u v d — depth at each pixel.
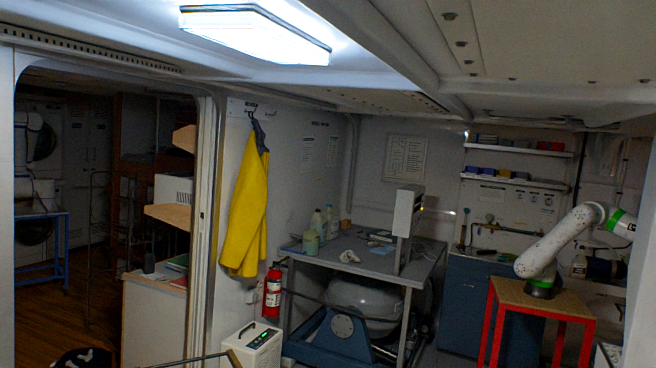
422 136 3.618
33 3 0.756
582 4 0.456
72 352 2.661
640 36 0.554
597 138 3.114
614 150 2.953
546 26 0.550
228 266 2.233
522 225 3.351
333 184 3.742
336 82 1.336
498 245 3.436
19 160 3.502
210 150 2.143
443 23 0.601
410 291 2.606
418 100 1.863
